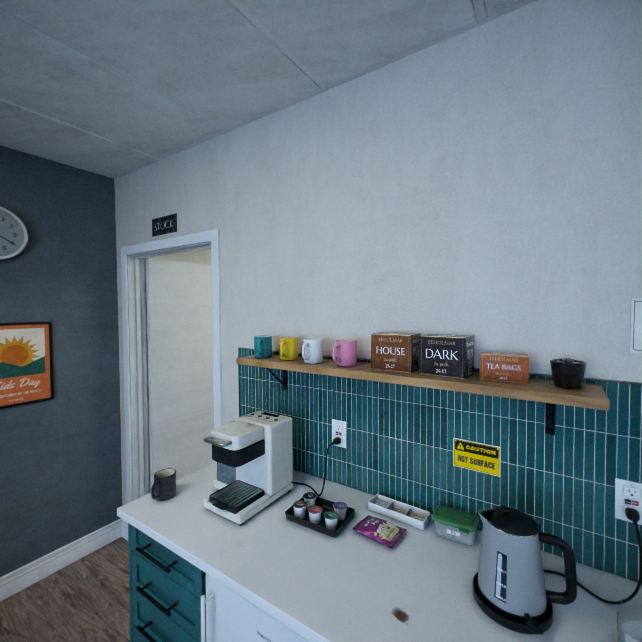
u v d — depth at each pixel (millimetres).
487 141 1148
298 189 1584
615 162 973
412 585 959
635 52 945
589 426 1023
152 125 1755
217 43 1215
